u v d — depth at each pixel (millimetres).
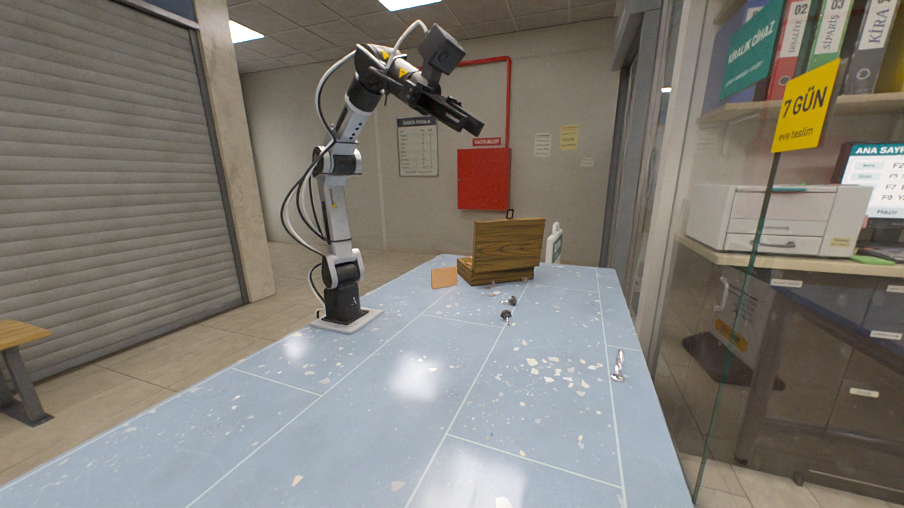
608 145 3719
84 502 367
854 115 1219
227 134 2653
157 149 2266
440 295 1017
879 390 1020
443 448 439
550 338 741
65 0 1813
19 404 1629
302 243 770
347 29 3682
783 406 1123
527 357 663
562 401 531
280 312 2763
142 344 2235
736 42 989
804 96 668
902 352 978
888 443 1047
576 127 3782
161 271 2343
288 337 750
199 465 414
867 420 1050
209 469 409
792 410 1116
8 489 383
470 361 649
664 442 448
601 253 3420
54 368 1878
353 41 4003
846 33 1014
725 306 1106
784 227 1010
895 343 978
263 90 5157
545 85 3783
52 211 1835
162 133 2285
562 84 3721
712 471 1251
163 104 2277
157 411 512
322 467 411
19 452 1349
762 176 1356
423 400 535
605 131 3694
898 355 983
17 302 1737
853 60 984
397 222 4930
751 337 1103
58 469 409
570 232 4104
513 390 559
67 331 1922
